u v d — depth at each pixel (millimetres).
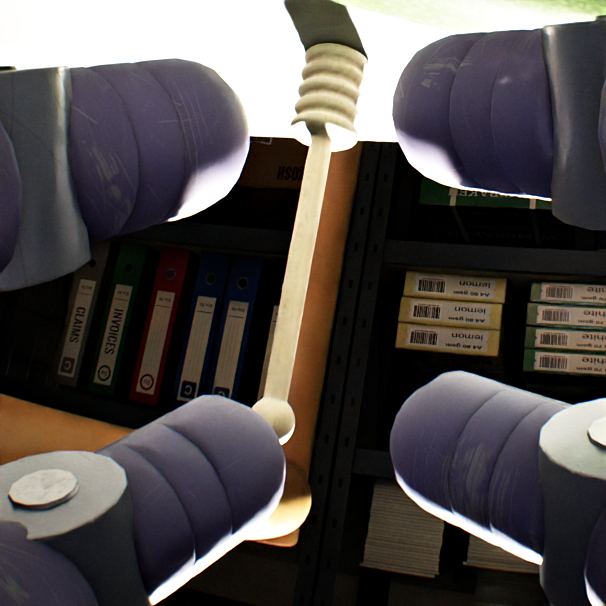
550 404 93
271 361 199
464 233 1790
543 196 85
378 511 1383
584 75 73
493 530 85
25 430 536
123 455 85
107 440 570
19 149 67
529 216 1638
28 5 239
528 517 81
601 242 1726
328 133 225
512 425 90
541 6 115
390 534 1358
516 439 87
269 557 1798
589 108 73
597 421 84
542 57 81
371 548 1353
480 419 92
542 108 79
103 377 1632
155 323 1672
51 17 244
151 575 77
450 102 90
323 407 1466
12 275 66
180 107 86
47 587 63
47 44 261
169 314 1676
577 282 1524
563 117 76
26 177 68
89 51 261
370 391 1953
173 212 89
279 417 190
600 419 85
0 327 1694
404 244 1593
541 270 1506
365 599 1632
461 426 93
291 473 751
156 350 1642
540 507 81
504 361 1608
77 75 79
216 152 90
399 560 1332
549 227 1682
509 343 1714
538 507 81
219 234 1693
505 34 90
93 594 68
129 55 260
